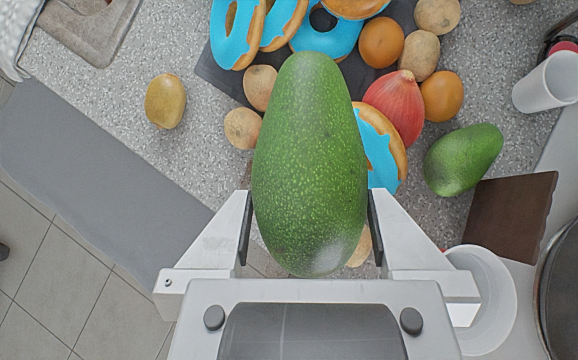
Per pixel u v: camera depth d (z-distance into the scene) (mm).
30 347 1349
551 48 378
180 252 1321
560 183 381
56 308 1350
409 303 88
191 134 412
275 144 132
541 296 352
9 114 1407
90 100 424
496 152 336
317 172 125
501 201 325
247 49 342
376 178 327
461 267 340
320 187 125
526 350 373
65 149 1380
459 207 384
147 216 1339
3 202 1394
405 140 334
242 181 403
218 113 411
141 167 1353
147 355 1312
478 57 392
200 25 419
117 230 1344
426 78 364
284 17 339
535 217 272
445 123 390
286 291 93
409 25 399
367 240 354
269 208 132
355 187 131
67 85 427
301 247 130
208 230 140
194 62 417
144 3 426
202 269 124
